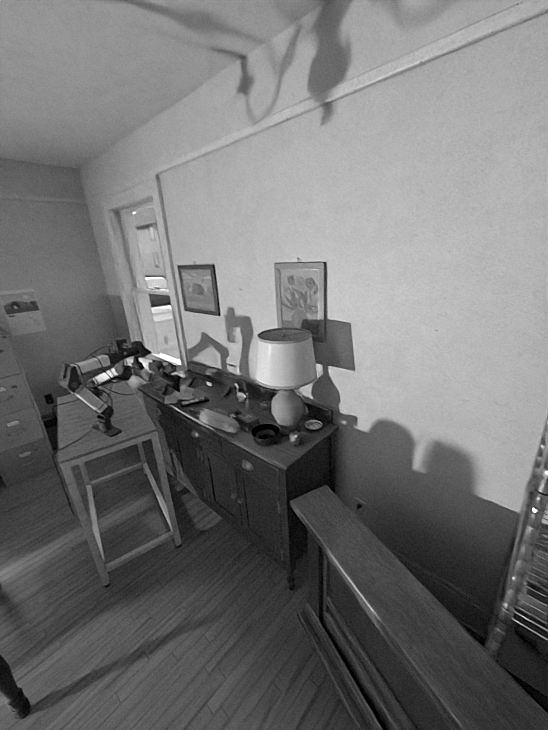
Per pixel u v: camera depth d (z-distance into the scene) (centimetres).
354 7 115.3
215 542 211.0
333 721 128.3
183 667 147.8
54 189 306.5
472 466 134.8
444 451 141.4
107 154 269.8
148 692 140.0
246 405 197.8
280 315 183.2
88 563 201.5
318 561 138.7
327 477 182.8
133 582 188.0
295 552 172.0
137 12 120.7
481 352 119.9
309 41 129.6
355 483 184.3
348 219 140.4
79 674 147.5
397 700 110.7
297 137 145.6
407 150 117.1
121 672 147.3
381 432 161.5
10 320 300.9
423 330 132.2
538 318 105.4
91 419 192.7
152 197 246.6
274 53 141.3
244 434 171.4
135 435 172.5
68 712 135.2
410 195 120.8
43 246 308.9
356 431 172.4
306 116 139.7
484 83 97.7
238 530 199.5
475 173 105.6
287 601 173.1
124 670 148.0
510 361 114.3
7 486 273.4
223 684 141.2
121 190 265.5
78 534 223.3
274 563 194.5
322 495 138.9
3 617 173.3
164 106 197.2
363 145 127.1
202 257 221.1
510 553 127.7
